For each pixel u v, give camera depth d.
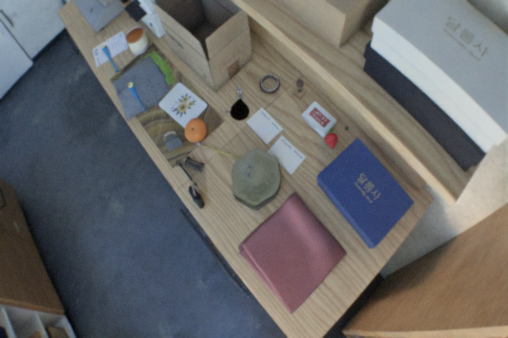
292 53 1.096
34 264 1.671
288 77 1.129
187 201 1.004
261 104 1.099
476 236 0.748
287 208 0.959
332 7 0.500
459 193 0.462
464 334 0.471
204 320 1.715
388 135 0.514
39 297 1.504
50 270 1.856
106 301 1.776
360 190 0.914
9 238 1.551
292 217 0.952
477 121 0.393
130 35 1.182
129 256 1.859
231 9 1.036
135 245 1.879
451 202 0.469
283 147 1.040
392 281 1.402
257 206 0.952
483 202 0.762
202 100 1.118
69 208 1.989
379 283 1.711
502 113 0.370
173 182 1.029
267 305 0.888
